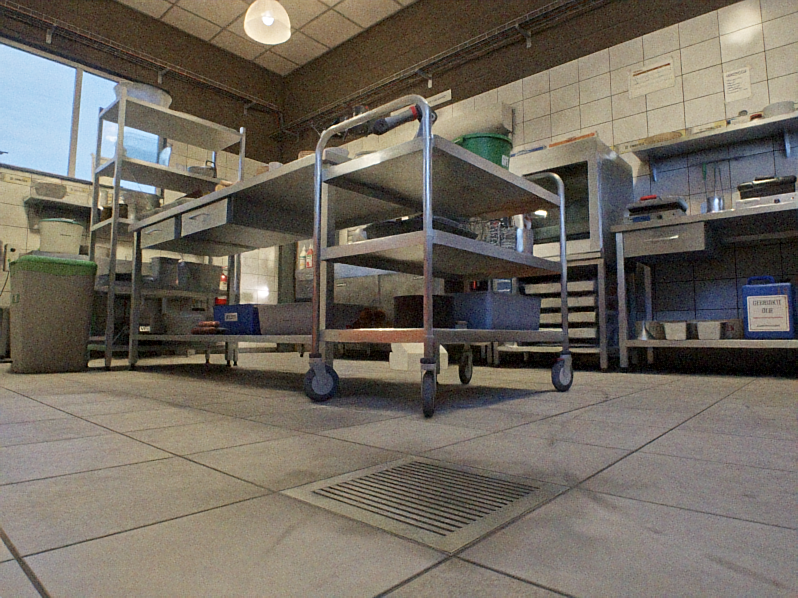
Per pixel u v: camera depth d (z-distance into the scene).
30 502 0.625
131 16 5.298
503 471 0.802
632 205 3.154
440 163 1.624
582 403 1.618
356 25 5.655
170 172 3.339
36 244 4.552
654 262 3.290
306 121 6.121
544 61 4.207
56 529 0.540
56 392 1.831
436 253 1.740
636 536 0.533
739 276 3.169
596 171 3.030
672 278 3.438
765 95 3.122
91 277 2.931
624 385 2.210
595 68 3.893
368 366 3.602
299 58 6.344
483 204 2.127
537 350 3.279
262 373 2.878
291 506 0.632
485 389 2.055
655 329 3.066
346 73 5.932
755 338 2.599
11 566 0.448
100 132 3.378
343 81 5.960
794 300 2.543
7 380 2.268
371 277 4.420
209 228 2.393
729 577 0.435
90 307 2.929
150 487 0.702
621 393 1.899
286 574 0.449
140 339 2.903
